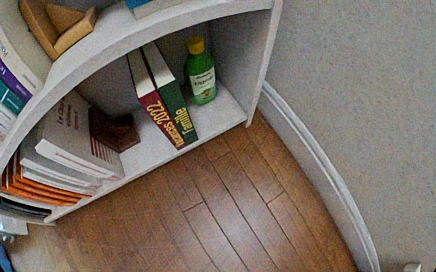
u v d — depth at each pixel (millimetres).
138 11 134
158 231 400
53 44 119
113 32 136
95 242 358
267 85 461
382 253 174
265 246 374
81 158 235
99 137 323
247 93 403
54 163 219
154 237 390
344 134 276
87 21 133
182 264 353
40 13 71
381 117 174
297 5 221
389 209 176
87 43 136
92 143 300
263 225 404
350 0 125
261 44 253
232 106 487
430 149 77
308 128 387
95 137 315
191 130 378
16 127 88
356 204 287
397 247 123
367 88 183
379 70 146
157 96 232
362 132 227
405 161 136
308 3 197
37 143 142
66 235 345
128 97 441
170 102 260
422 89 78
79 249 330
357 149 252
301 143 422
